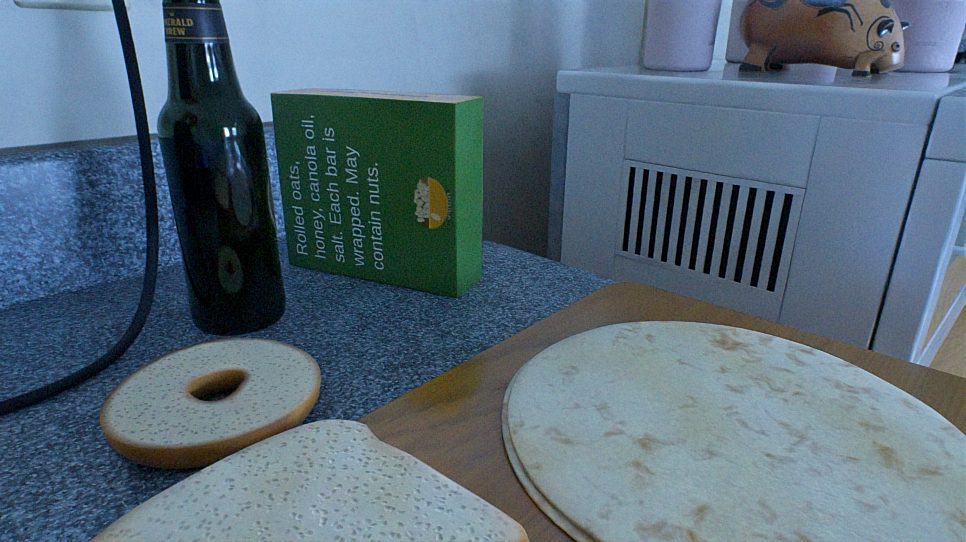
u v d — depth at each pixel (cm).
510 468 25.1
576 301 40.6
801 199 50.4
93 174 45.0
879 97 44.9
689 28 61.0
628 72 60.7
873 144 45.9
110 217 46.5
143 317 37.9
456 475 24.7
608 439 26.2
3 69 41.4
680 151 56.5
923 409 28.7
